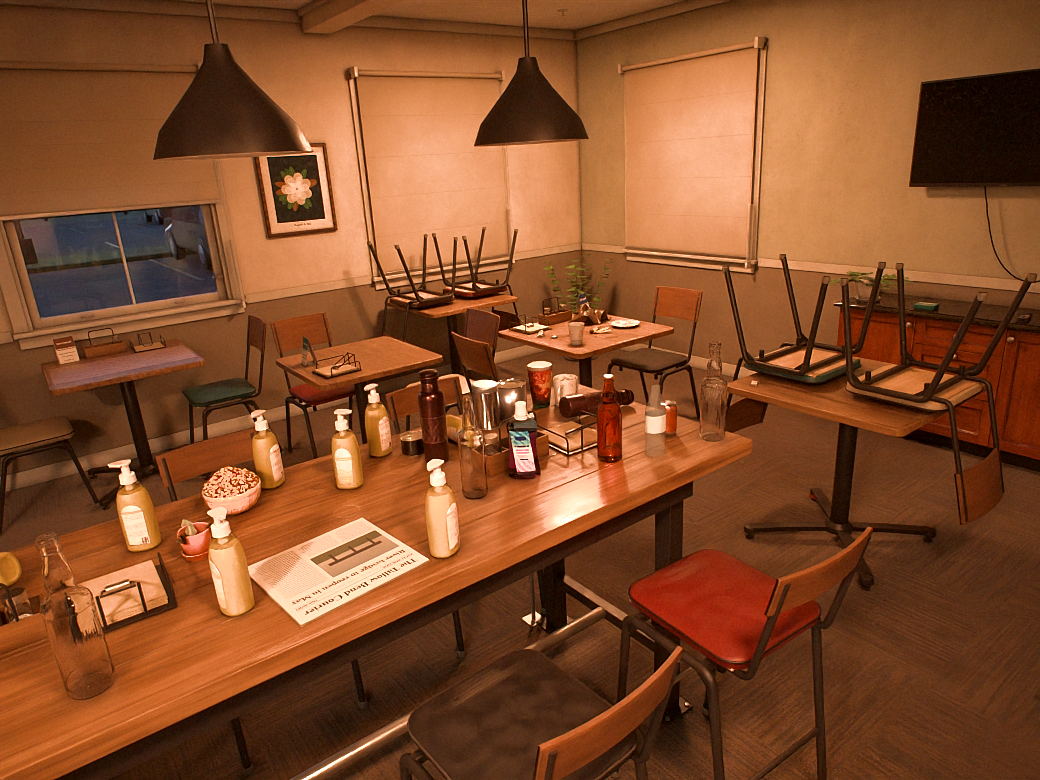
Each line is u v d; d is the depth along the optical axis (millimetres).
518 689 1473
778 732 2136
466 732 1375
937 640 2483
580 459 1940
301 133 1365
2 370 4039
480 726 1383
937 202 4000
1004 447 3675
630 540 3246
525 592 2904
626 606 2775
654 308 4698
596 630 2646
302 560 1510
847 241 4477
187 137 1239
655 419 1893
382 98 5006
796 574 1398
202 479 4185
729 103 4878
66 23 3864
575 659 2500
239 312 4762
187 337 4609
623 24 5475
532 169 5988
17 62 3716
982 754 2016
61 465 4324
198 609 1368
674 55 5198
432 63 5223
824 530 3135
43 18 3799
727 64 4817
